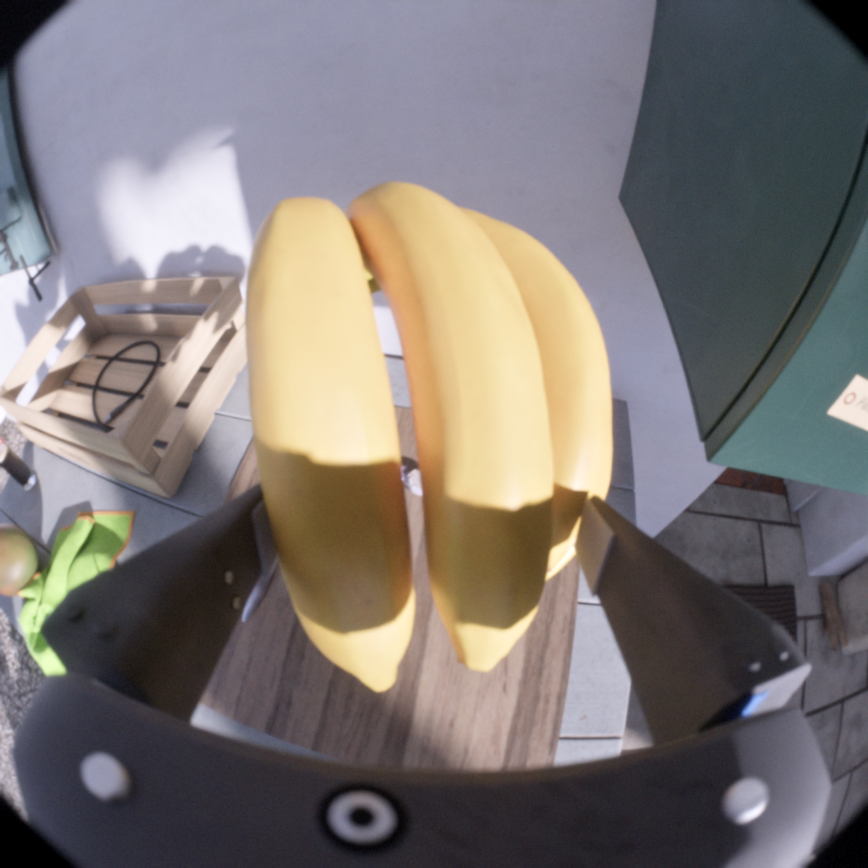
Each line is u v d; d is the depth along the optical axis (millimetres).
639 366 559
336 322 88
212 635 66
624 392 608
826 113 56
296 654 365
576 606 405
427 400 95
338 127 362
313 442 84
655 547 83
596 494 121
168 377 414
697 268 195
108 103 290
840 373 106
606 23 211
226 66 285
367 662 94
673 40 166
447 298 94
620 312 496
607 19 207
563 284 124
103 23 159
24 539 327
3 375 1128
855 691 717
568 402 114
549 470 96
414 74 302
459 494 88
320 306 88
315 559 87
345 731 321
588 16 210
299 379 84
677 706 51
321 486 84
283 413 83
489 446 87
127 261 552
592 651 377
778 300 118
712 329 178
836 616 915
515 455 87
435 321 94
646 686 63
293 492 84
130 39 208
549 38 244
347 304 91
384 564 91
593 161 347
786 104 78
